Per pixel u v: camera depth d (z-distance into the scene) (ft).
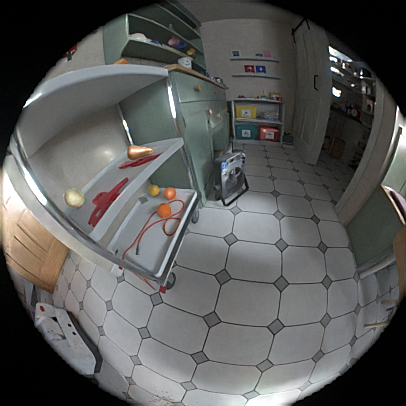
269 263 1.889
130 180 1.088
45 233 1.398
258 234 2.316
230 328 1.254
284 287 1.545
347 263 1.377
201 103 1.918
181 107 1.347
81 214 0.856
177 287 1.796
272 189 3.145
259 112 5.035
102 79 0.309
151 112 1.423
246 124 5.672
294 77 2.832
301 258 1.804
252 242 2.224
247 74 3.412
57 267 1.633
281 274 1.714
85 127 0.956
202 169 2.596
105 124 1.290
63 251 2.050
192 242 2.386
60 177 0.793
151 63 1.387
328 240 1.869
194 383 0.497
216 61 3.275
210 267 2.003
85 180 1.231
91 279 1.789
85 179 1.228
